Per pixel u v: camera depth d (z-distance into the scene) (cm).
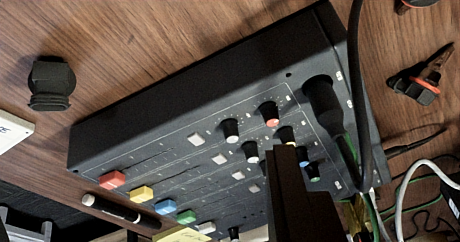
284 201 7.0
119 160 30.3
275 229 6.5
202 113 27.1
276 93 26.6
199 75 28.3
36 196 188.3
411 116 41.8
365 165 18.8
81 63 27.5
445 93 39.1
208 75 27.9
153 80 30.3
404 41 31.5
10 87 28.3
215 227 44.3
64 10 23.8
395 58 33.2
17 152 34.9
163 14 25.3
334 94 25.2
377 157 37.9
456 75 36.8
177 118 27.3
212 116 27.6
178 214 40.5
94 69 28.2
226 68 27.4
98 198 44.0
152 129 27.9
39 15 23.7
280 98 27.2
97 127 30.9
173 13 25.3
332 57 24.5
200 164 33.0
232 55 27.7
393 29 30.2
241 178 36.6
